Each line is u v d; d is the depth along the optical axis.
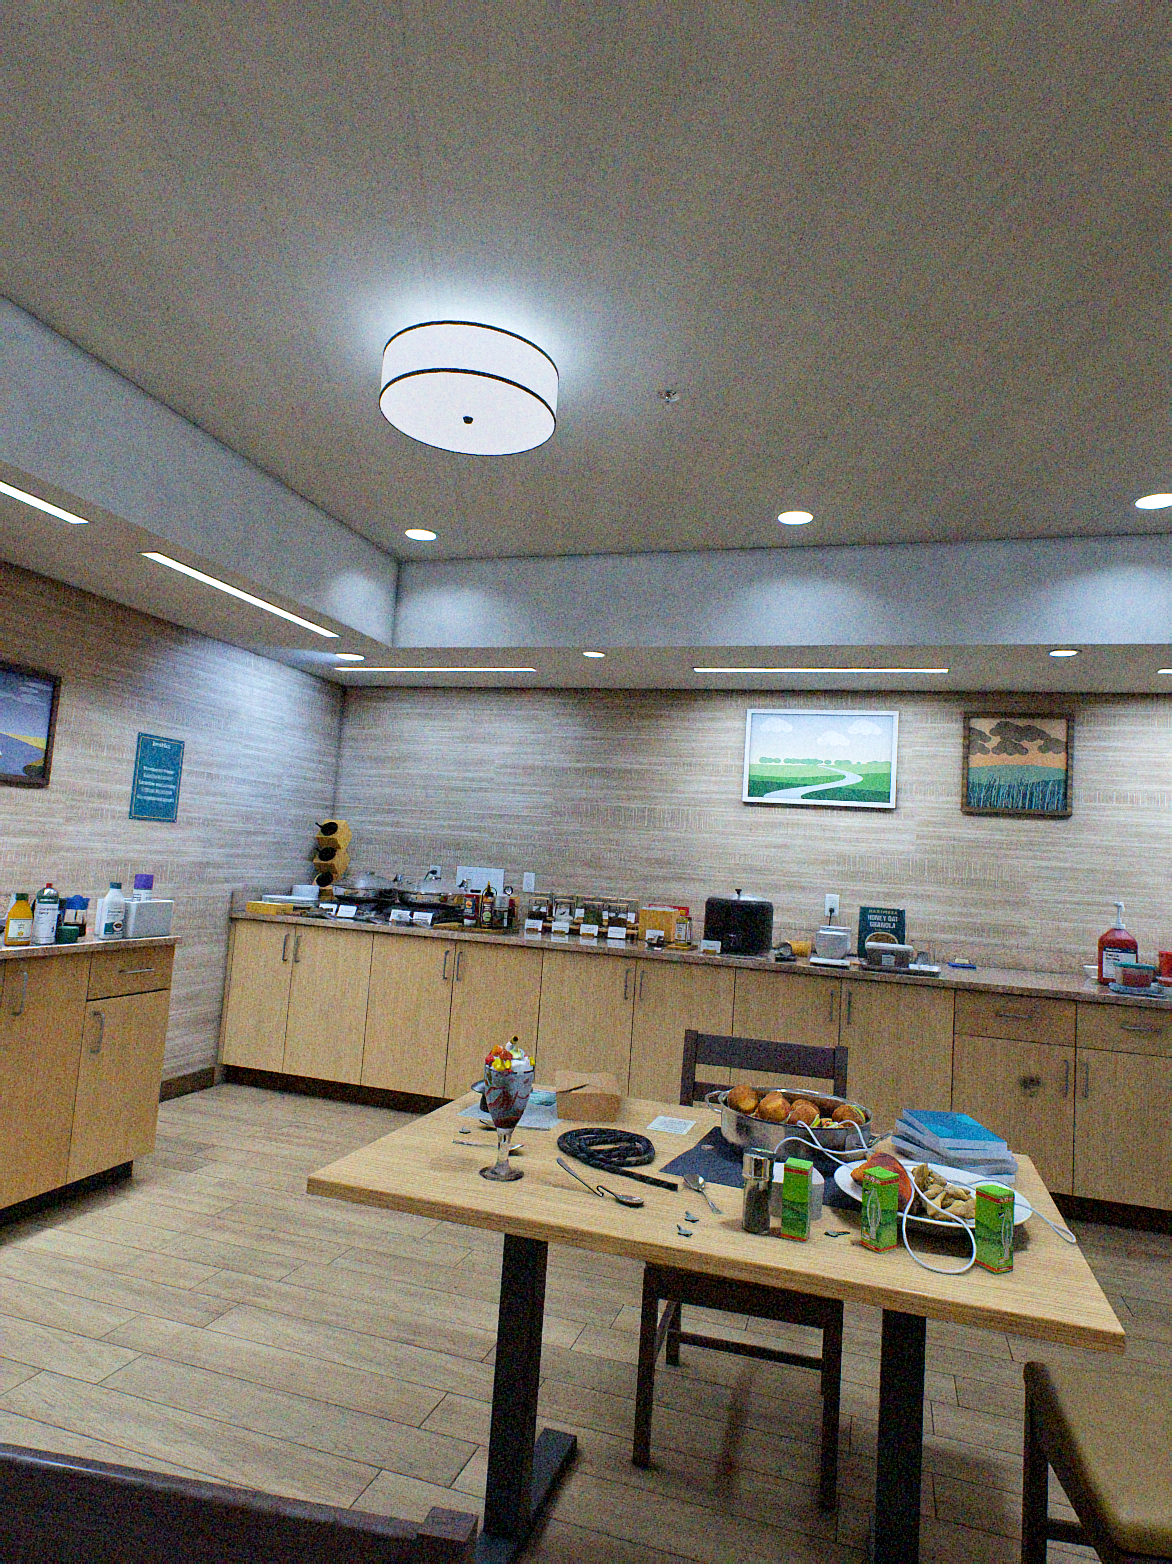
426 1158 1.657
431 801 5.639
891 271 2.230
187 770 4.599
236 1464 1.934
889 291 2.306
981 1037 3.828
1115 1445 1.425
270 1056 4.797
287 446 3.447
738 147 1.880
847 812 4.915
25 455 2.669
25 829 3.741
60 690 3.848
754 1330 2.650
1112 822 4.542
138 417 3.061
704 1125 1.993
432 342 2.454
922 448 3.124
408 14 1.631
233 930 4.943
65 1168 3.114
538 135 1.884
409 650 4.719
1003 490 3.409
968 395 2.768
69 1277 2.689
